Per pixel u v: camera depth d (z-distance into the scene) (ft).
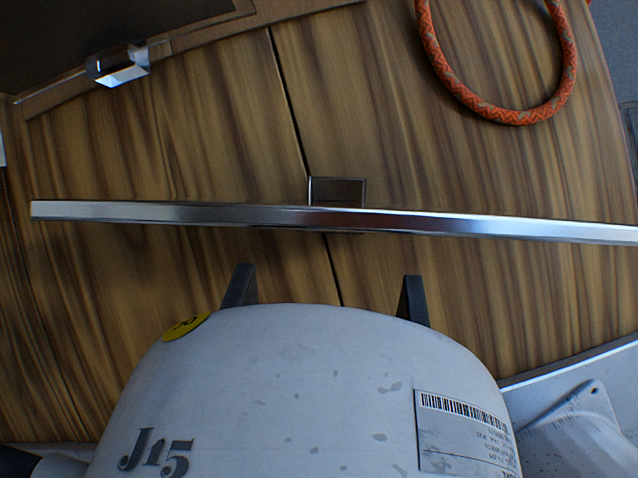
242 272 0.307
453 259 0.750
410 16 0.698
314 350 0.182
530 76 0.700
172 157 0.748
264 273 0.767
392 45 0.707
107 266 0.780
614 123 0.701
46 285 0.793
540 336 0.761
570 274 0.743
